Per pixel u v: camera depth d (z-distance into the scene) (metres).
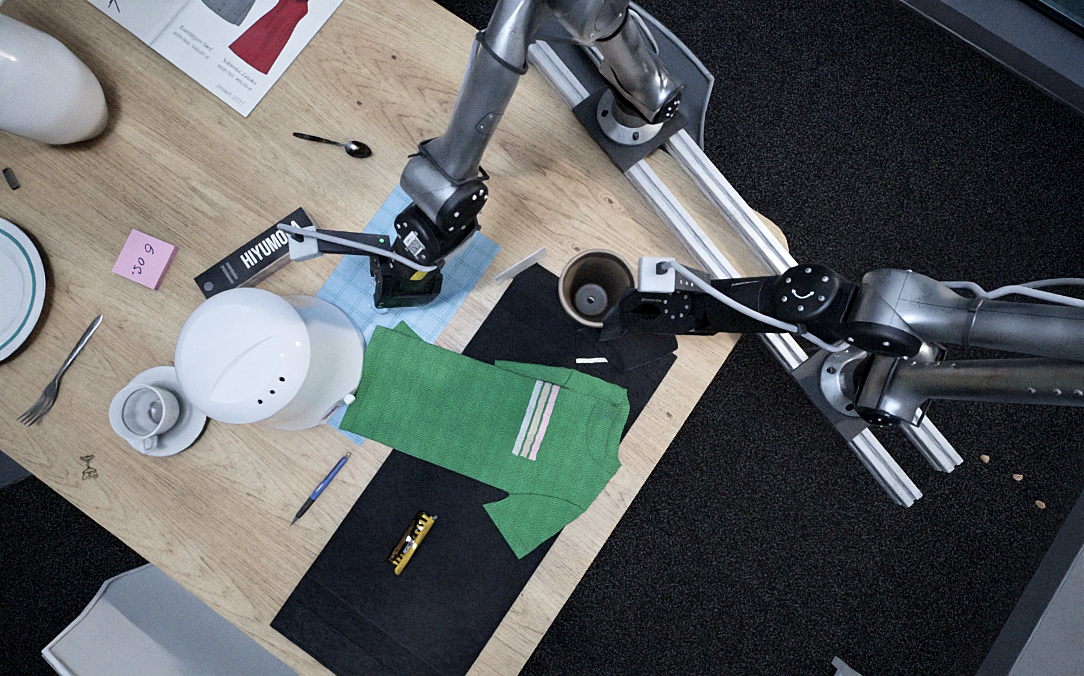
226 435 0.859
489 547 0.837
